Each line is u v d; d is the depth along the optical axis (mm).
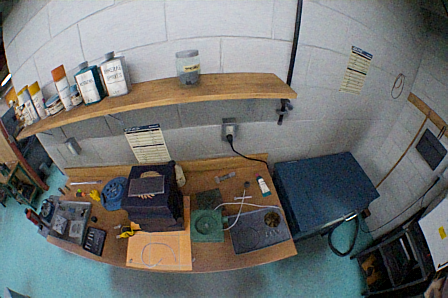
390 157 1123
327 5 421
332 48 563
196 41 502
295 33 494
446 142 425
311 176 928
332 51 578
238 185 889
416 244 426
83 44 368
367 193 792
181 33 470
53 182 1583
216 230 594
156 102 419
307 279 1055
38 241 745
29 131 320
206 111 715
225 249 619
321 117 844
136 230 623
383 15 395
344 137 1011
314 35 522
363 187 831
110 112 402
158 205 484
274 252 604
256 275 1141
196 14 431
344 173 936
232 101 702
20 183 1008
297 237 839
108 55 363
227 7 429
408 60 571
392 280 493
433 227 327
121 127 680
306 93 722
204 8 420
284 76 649
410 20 346
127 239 594
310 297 903
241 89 471
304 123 856
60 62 362
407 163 893
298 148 996
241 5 429
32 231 781
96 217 640
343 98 769
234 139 792
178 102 433
